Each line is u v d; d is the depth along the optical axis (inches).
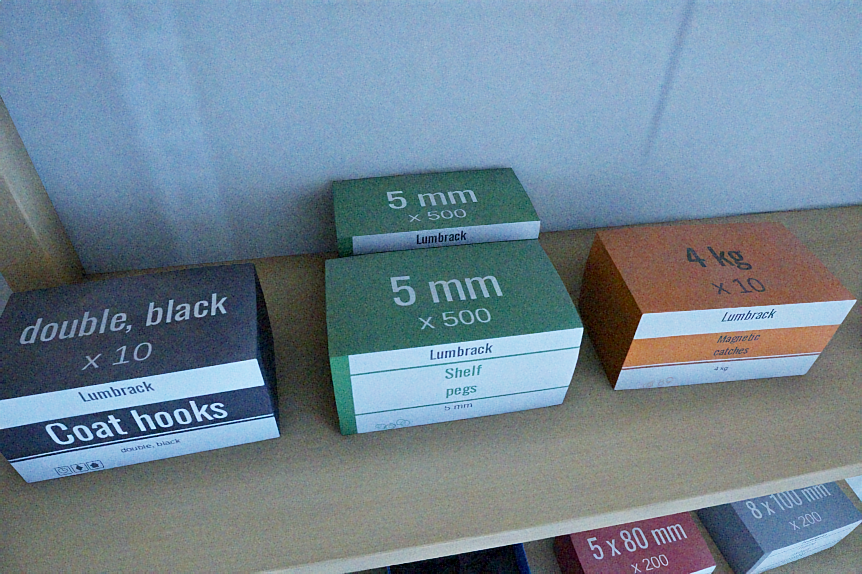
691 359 14.51
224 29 14.46
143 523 11.93
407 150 17.79
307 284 18.04
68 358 11.63
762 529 24.44
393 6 14.86
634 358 14.16
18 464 12.03
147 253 18.54
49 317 12.51
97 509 12.13
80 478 12.68
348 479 12.89
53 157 15.81
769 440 13.91
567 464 13.32
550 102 17.57
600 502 12.59
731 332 13.94
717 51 17.39
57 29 13.69
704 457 13.52
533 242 15.13
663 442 13.83
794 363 15.14
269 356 14.41
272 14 14.44
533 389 13.91
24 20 13.41
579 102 17.74
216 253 19.05
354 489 12.71
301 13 14.56
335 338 12.23
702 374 14.99
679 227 15.83
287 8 14.41
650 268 14.37
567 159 19.10
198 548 11.57
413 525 12.10
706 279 14.08
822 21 17.30
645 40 16.74
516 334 12.46
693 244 15.25
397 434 13.85
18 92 14.48
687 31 16.77
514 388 13.73
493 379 13.32
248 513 12.20
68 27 13.71
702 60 17.51
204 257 19.06
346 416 13.26
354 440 13.69
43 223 15.81
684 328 13.60
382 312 12.91
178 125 15.91
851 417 14.49
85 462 12.54
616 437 13.92
